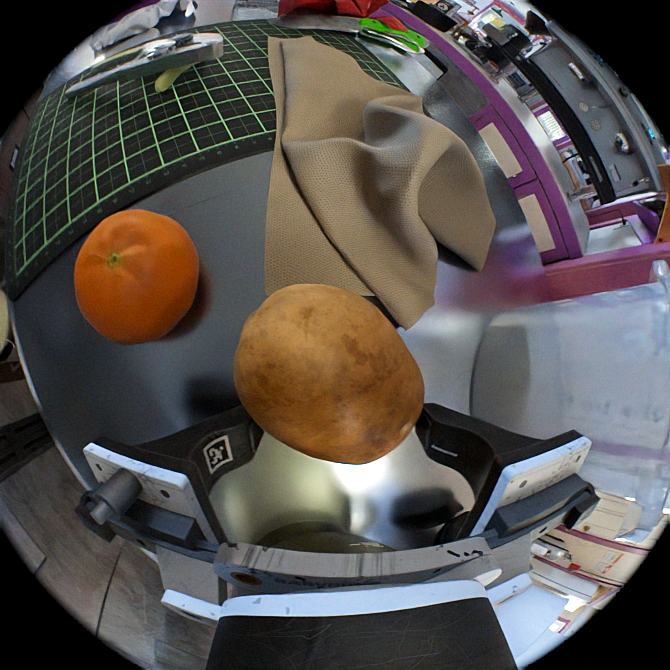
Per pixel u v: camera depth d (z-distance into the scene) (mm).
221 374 127
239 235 131
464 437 89
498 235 232
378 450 99
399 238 153
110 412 99
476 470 79
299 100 127
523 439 71
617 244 456
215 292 126
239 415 105
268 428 90
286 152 133
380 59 189
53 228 77
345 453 95
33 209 64
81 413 90
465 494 203
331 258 151
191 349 121
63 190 76
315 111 138
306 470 142
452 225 163
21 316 68
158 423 111
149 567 479
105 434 96
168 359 115
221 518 119
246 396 85
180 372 118
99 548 330
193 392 120
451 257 195
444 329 187
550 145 654
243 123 128
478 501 55
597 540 489
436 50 476
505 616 65
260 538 127
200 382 122
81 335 93
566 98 308
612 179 365
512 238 247
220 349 127
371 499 160
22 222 59
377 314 96
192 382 120
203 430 87
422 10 323
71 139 69
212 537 51
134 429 105
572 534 728
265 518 130
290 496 137
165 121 105
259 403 84
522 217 269
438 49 466
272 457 135
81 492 439
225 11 100
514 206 261
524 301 249
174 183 115
